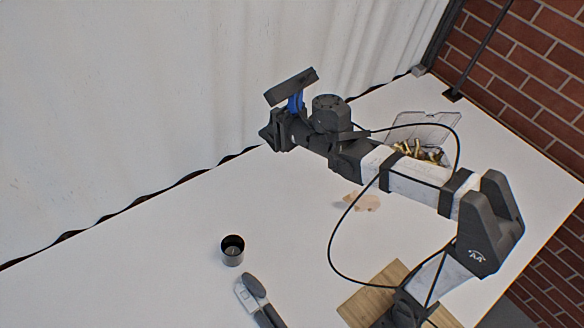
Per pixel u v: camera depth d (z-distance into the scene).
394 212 1.034
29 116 0.603
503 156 1.243
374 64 1.256
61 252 0.831
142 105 0.738
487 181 0.527
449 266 0.606
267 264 0.885
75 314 0.757
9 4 0.486
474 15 1.326
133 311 0.777
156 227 0.902
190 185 0.991
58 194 0.756
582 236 1.366
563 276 1.495
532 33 1.208
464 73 1.320
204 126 0.900
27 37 0.525
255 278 0.799
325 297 0.856
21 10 0.498
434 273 0.643
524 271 1.630
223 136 0.995
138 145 0.809
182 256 0.866
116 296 0.790
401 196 1.073
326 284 0.875
